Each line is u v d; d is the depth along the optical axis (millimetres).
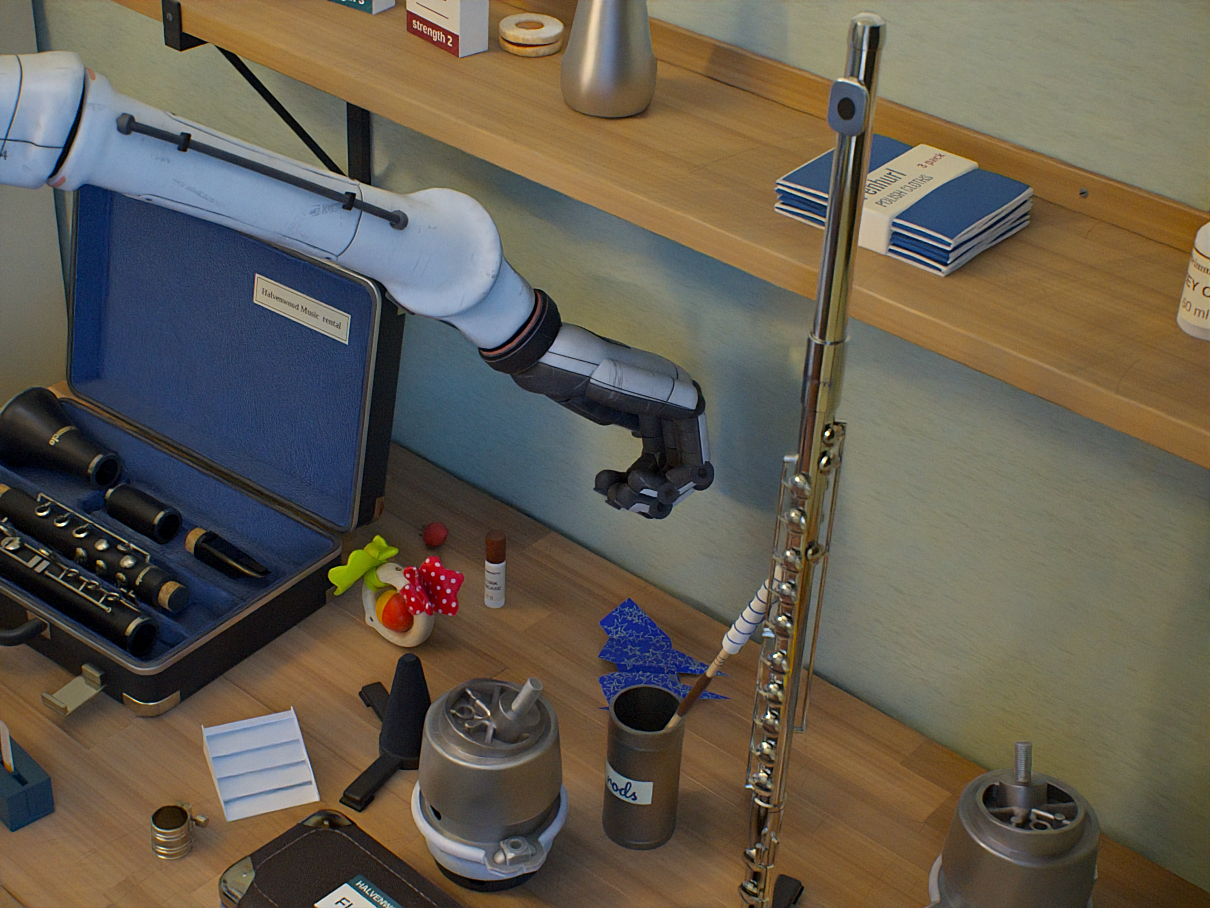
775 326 1501
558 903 1374
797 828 1448
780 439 1544
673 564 1686
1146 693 1401
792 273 1204
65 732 1499
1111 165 1255
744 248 1222
